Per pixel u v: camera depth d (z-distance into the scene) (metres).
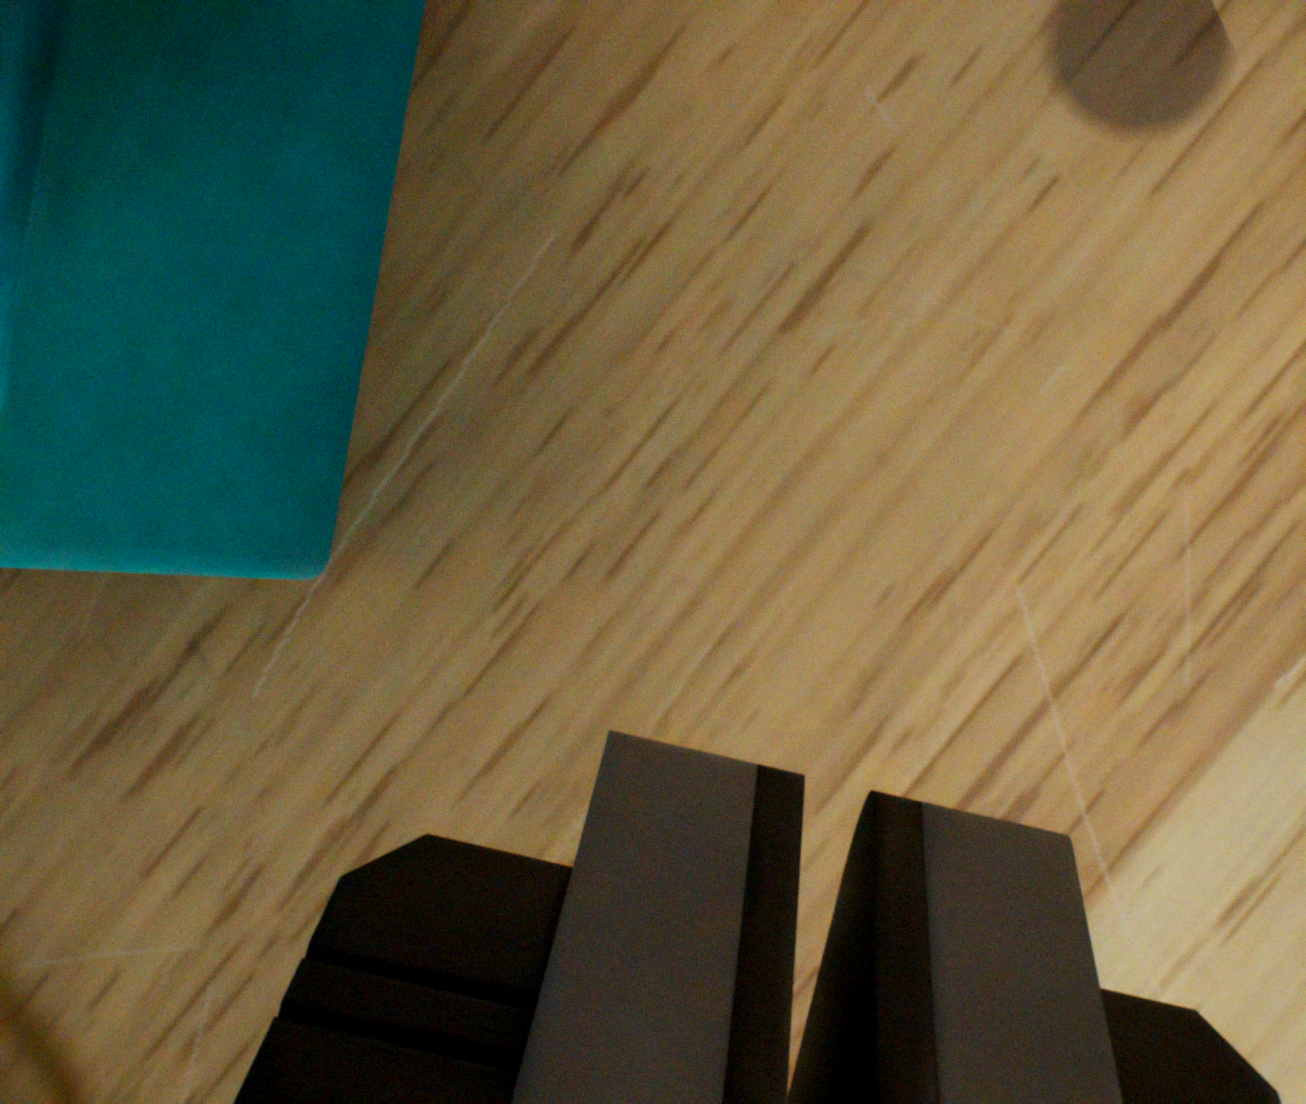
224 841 0.231
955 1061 0.077
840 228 0.225
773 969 0.080
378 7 0.216
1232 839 0.219
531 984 0.085
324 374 0.218
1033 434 0.223
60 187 0.160
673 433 0.227
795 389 0.225
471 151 0.230
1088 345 0.222
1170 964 0.220
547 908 0.091
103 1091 0.232
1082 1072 0.078
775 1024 0.076
